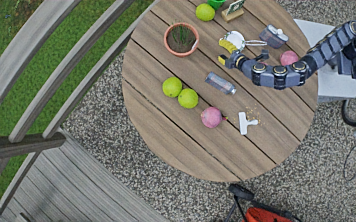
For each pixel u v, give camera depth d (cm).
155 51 82.6
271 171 173.0
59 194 165.9
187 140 81.3
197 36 73.3
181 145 81.1
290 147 82.4
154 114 81.3
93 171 168.1
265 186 172.2
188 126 81.5
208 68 82.9
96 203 166.7
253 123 81.1
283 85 56.2
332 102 178.0
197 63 82.9
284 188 172.6
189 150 81.1
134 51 82.3
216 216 169.6
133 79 81.8
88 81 141.4
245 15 84.6
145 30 82.9
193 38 74.4
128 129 171.0
